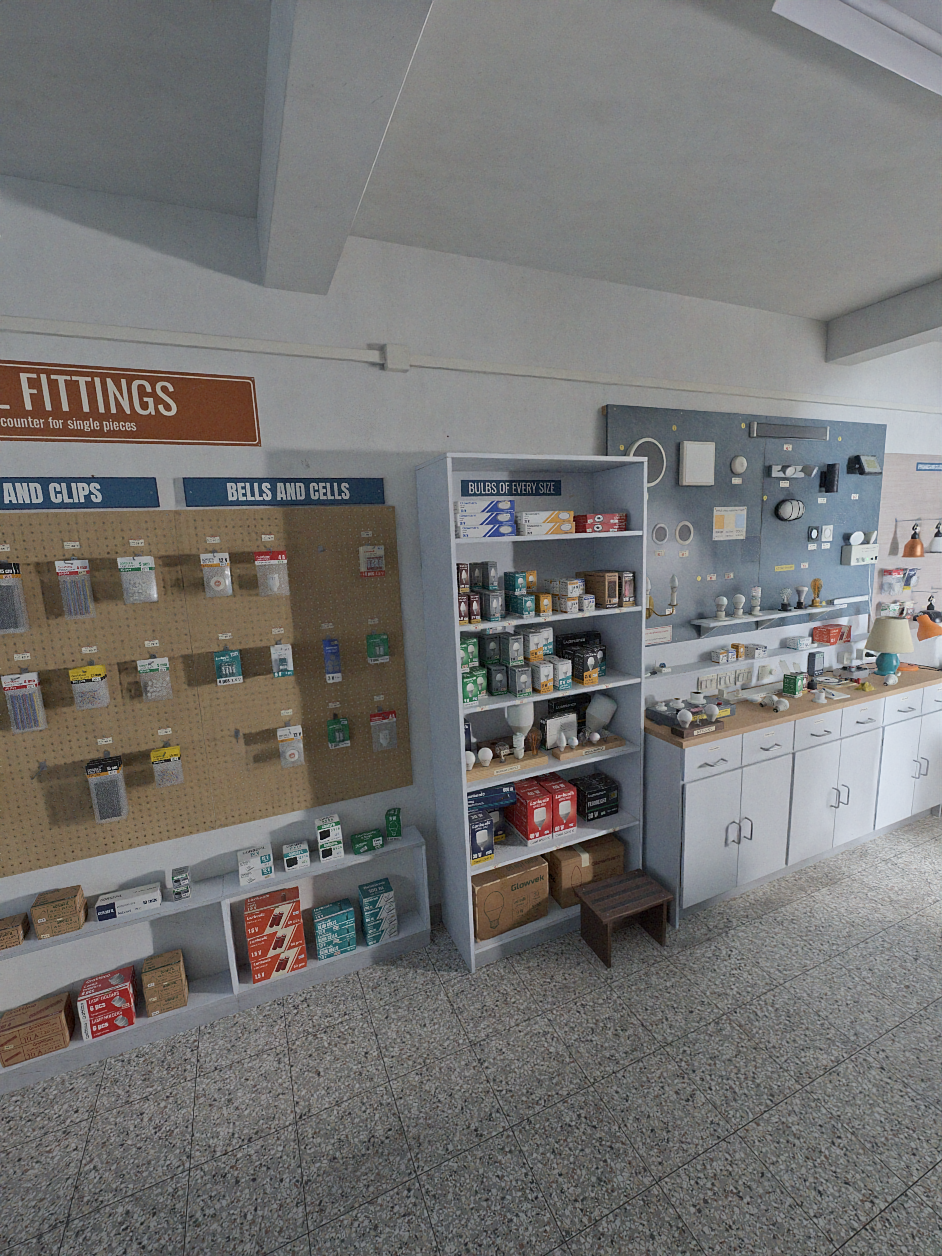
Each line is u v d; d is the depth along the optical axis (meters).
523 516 2.061
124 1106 1.735
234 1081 1.803
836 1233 1.345
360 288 2.003
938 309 2.536
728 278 2.434
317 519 2.037
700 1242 1.341
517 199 1.798
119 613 1.822
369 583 2.152
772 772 2.498
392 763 2.301
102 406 1.738
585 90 1.366
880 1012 1.951
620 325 2.472
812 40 1.248
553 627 2.541
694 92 1.386
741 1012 1.978
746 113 1.464
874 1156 1.506
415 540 2.225
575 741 2.330
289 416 1.968
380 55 0.999
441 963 2.273
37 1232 1.416
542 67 1.293
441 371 2.169
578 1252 1.333
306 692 2.134
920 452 3.511
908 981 2.076
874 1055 1.794
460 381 2.207
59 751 1.809
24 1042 1.790
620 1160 1.526
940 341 3.416
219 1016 2.046
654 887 2.333
